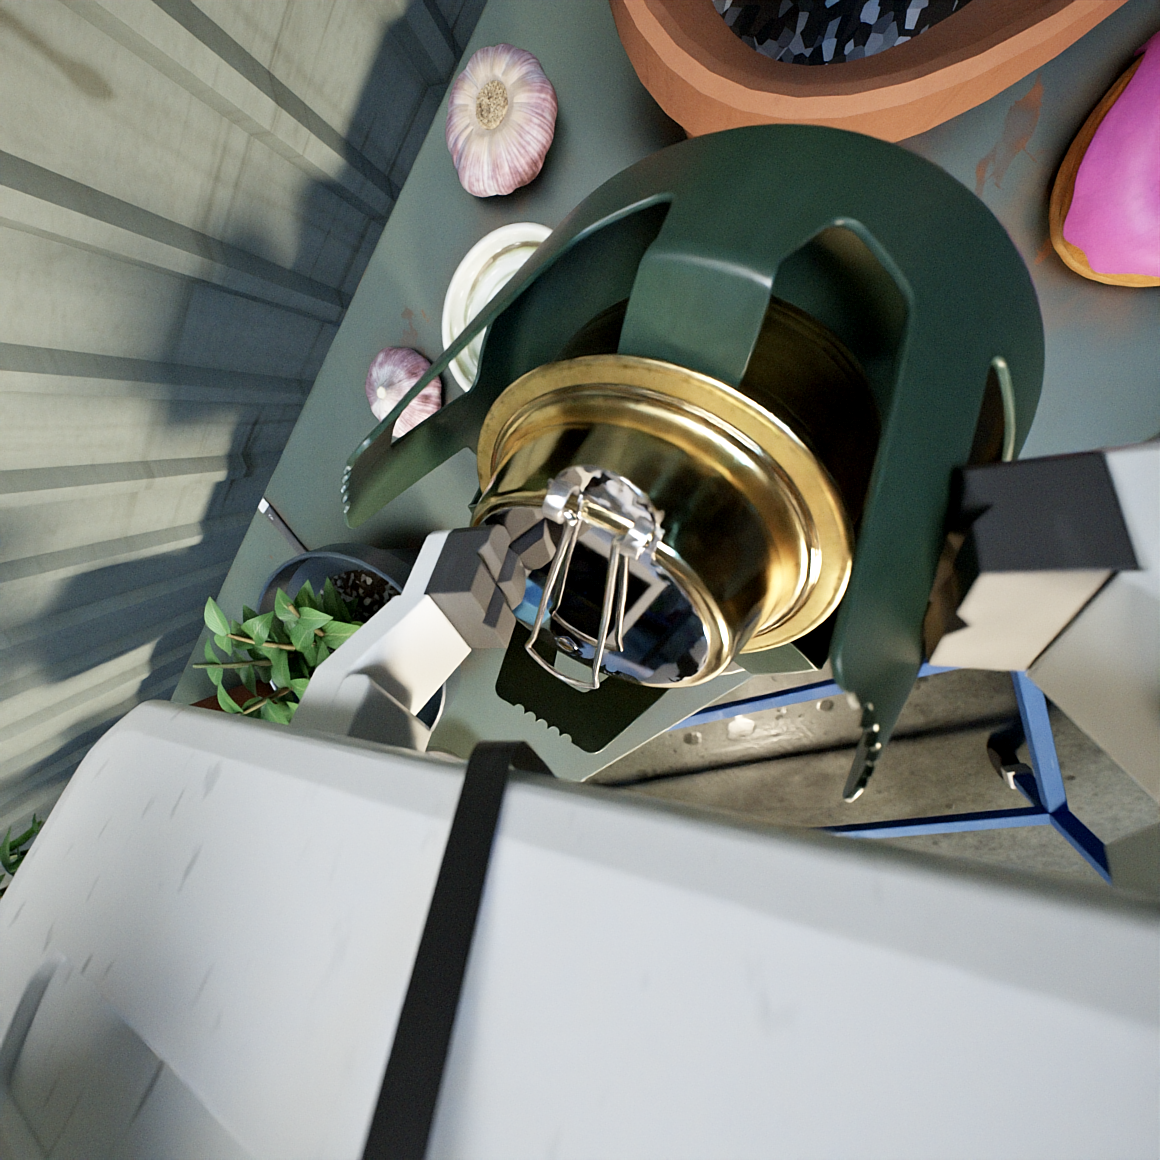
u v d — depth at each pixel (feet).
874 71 0.504
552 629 0.363
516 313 0.349
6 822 2.315
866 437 0.241
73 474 1.193
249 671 1.007
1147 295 0.714
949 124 0.721
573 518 0.231
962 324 0.177
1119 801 3.165
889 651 0.165
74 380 1.002
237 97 0.856
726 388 0.205
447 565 0.274
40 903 0.244
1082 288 0.735
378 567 0.971
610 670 0.358
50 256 0.850
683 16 0.532
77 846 0.254
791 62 0.532
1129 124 0.601
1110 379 0.760
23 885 0.258
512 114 0.780
